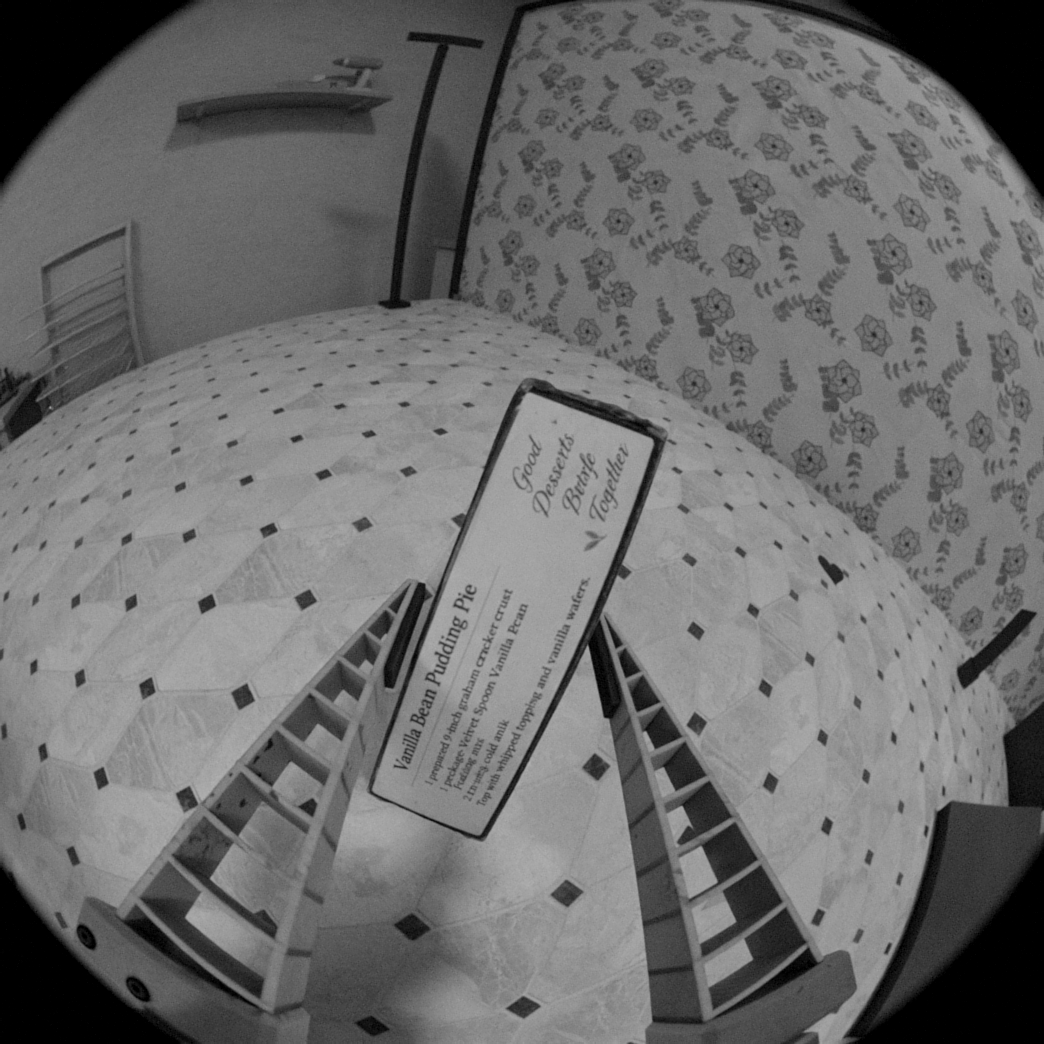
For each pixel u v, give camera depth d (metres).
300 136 0.616
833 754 0.183
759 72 0.167
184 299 0.752
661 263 0.534
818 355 0.421
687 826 0.151
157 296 0.659
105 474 0.236
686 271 0.512
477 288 0.850
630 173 0.466
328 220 0.956
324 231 0.979
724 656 0.244
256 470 0.291
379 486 0.307
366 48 0.418
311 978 0.055
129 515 0.215
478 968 0.083
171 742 0.122
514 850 0.137
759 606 0.289
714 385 0.578
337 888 0.102
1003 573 0.228
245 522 0.247
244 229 0.753
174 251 0.607
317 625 0.206
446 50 0.304
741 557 0.333
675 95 0.302
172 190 0.440
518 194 0.636
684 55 0.219
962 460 0.275
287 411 0.369
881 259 0.260
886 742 0.186
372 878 0.112
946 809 0.098
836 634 0.278
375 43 0.412
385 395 0.426
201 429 0.319
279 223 0.833
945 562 0.338
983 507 0.255
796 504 0.451
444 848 0.132
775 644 0.259
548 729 0.190
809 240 0.335
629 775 0.057
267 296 0.999
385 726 0.173
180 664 0.156
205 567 0.209
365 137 0.772
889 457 0.387
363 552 0.254
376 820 0.135
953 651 0.286
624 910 0.114
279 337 0.549
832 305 0.365
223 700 0.153
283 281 1.006
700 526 0.355
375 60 0.442
